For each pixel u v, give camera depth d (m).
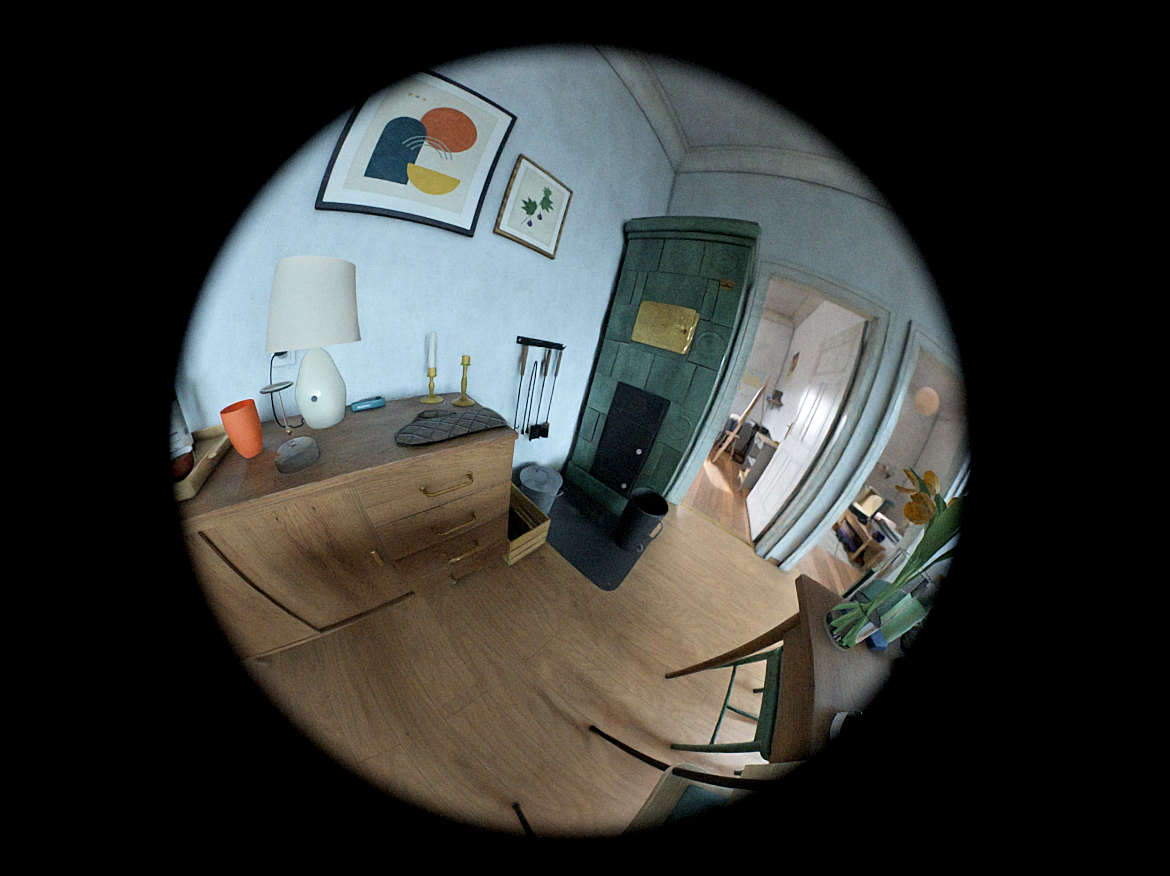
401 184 0.223
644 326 1.054
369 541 0.360
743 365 1.146
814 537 0.880
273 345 0.145
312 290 0.167
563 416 1.430
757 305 0.952
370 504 0.315
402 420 0.472
